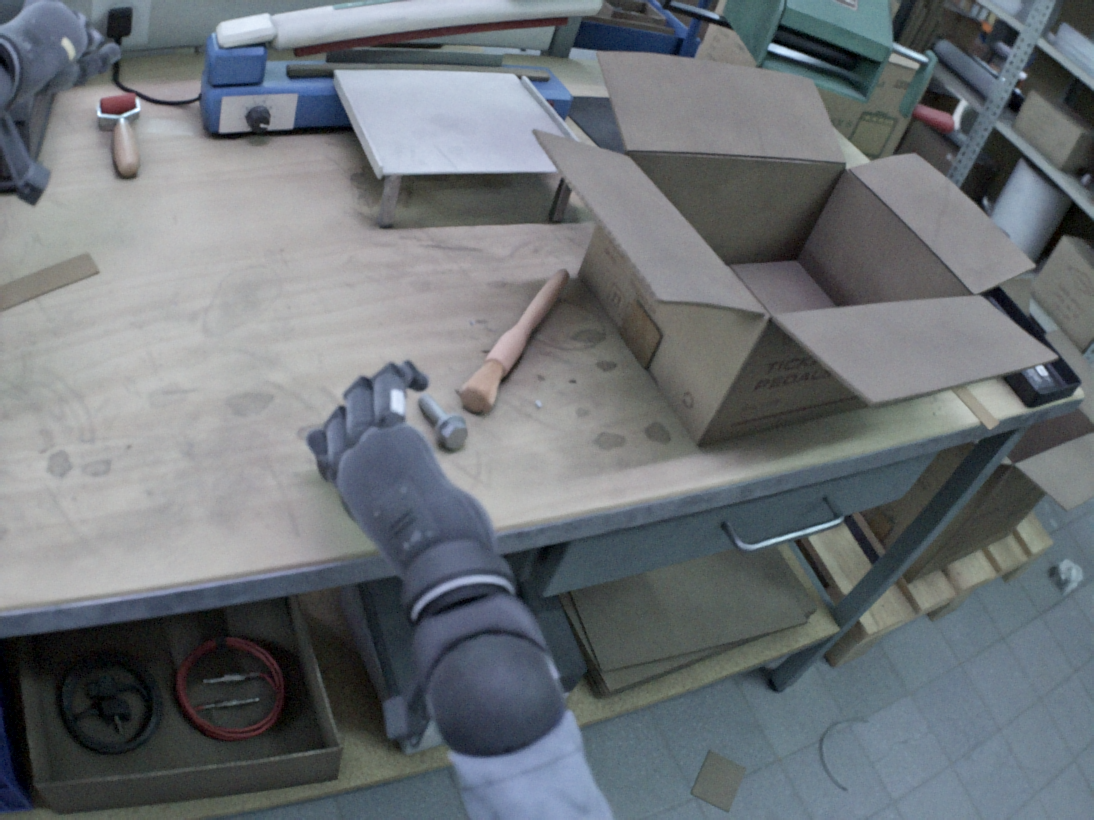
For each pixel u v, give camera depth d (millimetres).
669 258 620
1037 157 2839
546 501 647
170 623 1110
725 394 690
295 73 875
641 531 743
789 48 1166
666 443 725
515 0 903
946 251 822
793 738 1558
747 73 861
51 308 634
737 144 824
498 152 845
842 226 925
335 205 832
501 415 696
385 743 1094
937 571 1809
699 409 724
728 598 1376
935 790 1535
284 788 1004
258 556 545
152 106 885
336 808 1243
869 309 682
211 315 682
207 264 723
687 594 1360
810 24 1061
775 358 680
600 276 823
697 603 1353
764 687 1628
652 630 1295
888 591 1697
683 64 817
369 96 864
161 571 513
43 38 482
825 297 959
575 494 660
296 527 569
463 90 928
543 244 878
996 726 1687
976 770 1590
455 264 816
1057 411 1009
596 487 670
